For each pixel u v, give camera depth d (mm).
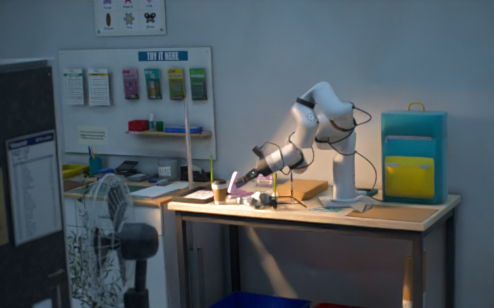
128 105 4632
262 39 4212
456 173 3858
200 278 4224
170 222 4068
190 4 4371
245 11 4231
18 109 2517
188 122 4078
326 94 3494
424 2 3806
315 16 4062
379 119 3992
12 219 2505
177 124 4503
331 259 4219
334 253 4207
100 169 4723
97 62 4685
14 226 2512
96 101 4684
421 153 3686
